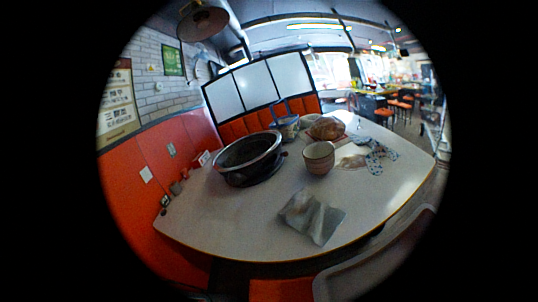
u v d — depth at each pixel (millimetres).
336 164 386
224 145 1601
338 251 469
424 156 140
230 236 242
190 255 368
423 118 647
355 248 414
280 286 179
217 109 1422
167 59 588
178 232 240
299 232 216
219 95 1349
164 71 588
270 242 209
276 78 1293
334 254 461
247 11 1043
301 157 512
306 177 391
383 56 3456
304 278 199
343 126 523
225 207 364
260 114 1419
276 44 3320
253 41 2595
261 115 1421
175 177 664
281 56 1171
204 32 360
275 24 1812
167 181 564
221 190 468
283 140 699
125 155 236
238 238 234
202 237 234
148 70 381
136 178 288
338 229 181
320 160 331
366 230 136
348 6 720
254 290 165
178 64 794
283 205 315
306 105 1375
